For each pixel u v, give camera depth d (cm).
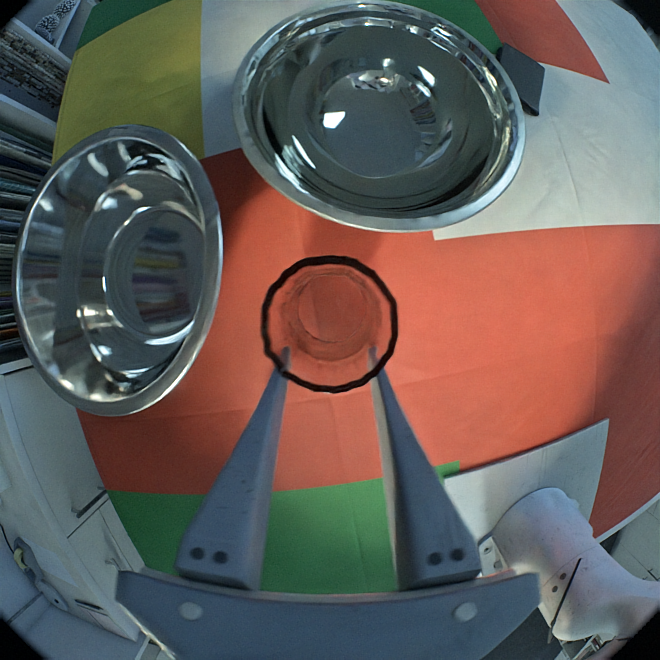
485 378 36.5
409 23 23.1
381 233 35.4
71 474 58.1
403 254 35.5
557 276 35.2
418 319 36.1
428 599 6.1
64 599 47.7
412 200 31.9
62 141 34.8
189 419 37.9
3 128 39.4
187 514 39.4
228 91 34.1
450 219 23.4
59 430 58.6
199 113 34.4
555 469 36.6
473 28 31.8
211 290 23.4
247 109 23.4
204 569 7.1
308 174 31.7
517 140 22.5
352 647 5.0
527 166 34.0
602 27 28.8
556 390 36.5
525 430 37.0
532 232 34.8
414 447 11.7
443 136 32.0
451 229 35.1
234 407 37.6
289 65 26.4
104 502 66.8
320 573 39.8
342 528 38.8
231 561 7.4
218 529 8.4
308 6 32.3
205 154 35.0
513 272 35.3
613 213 33.9
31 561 43.5
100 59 33.3
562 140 33.3
